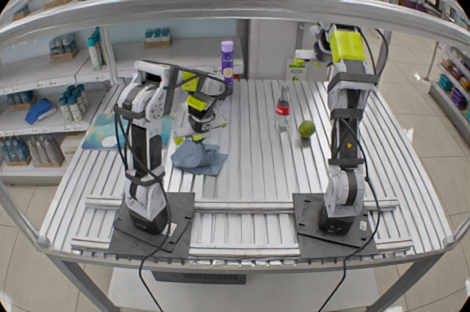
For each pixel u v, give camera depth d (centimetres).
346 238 72.1
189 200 82.3
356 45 62.6
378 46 384.8
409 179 92.1
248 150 102.3
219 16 32.3
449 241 70.6
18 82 147.9
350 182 64.8
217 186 90.9
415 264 87.7
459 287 136.5
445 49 248.9
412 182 91.1
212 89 72.3
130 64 152.2
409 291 142.5
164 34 162.2
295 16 32.0
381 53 121.3
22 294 136.2
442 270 148.6
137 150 63.1
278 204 82.1
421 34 31.9
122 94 55.8
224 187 90.5
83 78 147.9
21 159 183.2
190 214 77.9
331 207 68.0
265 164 97.4
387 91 293.9
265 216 84.4
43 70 155.6
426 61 364.6
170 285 128.0
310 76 145.2
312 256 69.9
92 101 186.4
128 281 128.3
